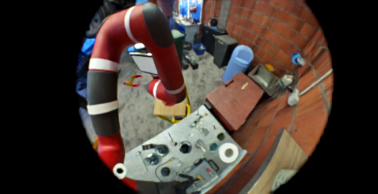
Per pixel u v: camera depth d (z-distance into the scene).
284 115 0.457
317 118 0.160
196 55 2.716
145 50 0.299
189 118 0.661
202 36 2.610
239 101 0.787
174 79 0.278
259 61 1.782
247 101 0.793
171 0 3.306
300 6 0.486
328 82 0.168
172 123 1.212
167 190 0.088
